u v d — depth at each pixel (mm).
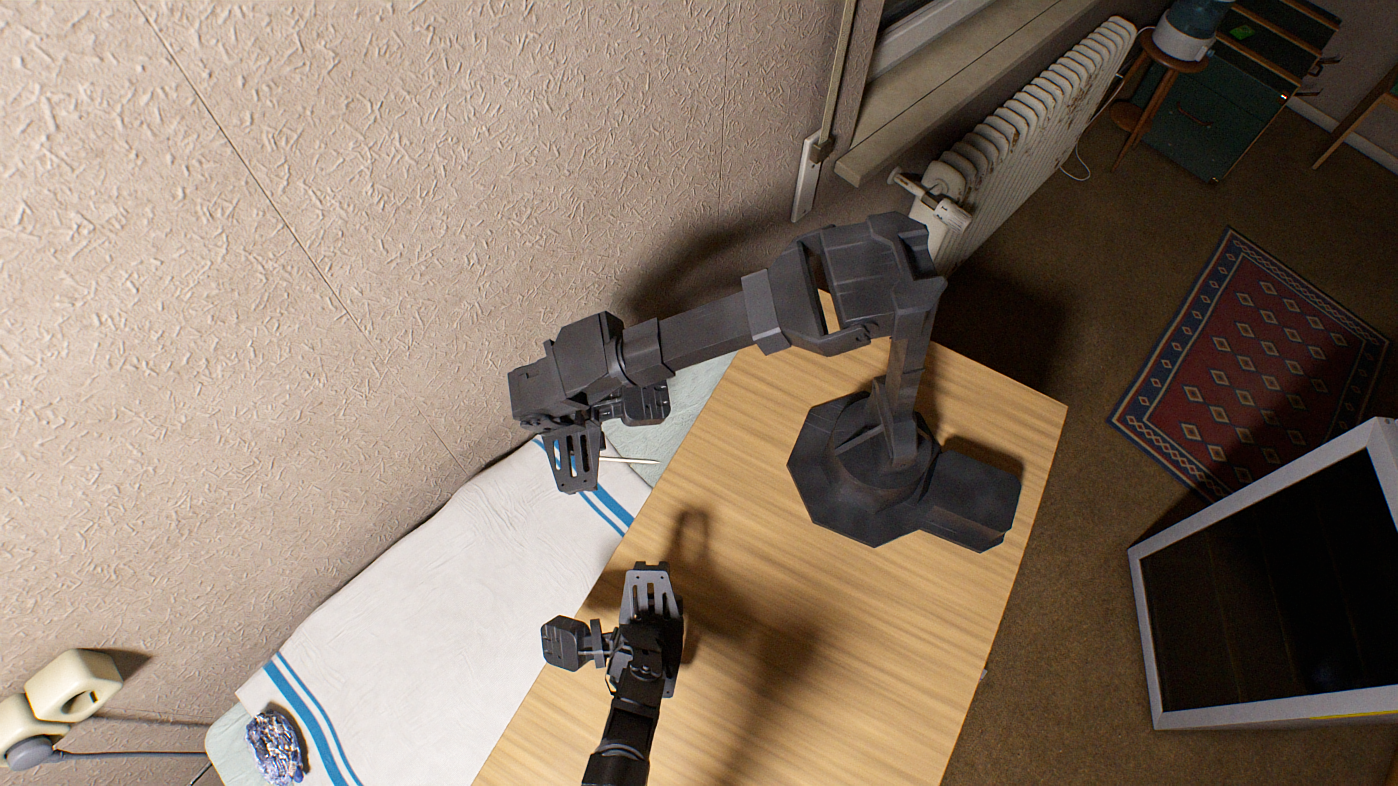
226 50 402
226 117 430
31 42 319
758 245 1244
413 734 785
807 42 911
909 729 750
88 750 722
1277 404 2031
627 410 677
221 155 445
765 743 741
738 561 842
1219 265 2309
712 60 793
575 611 868
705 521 866
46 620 565
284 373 621
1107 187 2480
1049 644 1675
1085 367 2082
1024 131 1579
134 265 444
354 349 674
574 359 592
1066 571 1768
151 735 803
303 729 779
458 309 760
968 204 1612
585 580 888
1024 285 2229
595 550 907
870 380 969
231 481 651
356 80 488
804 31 888
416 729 788
